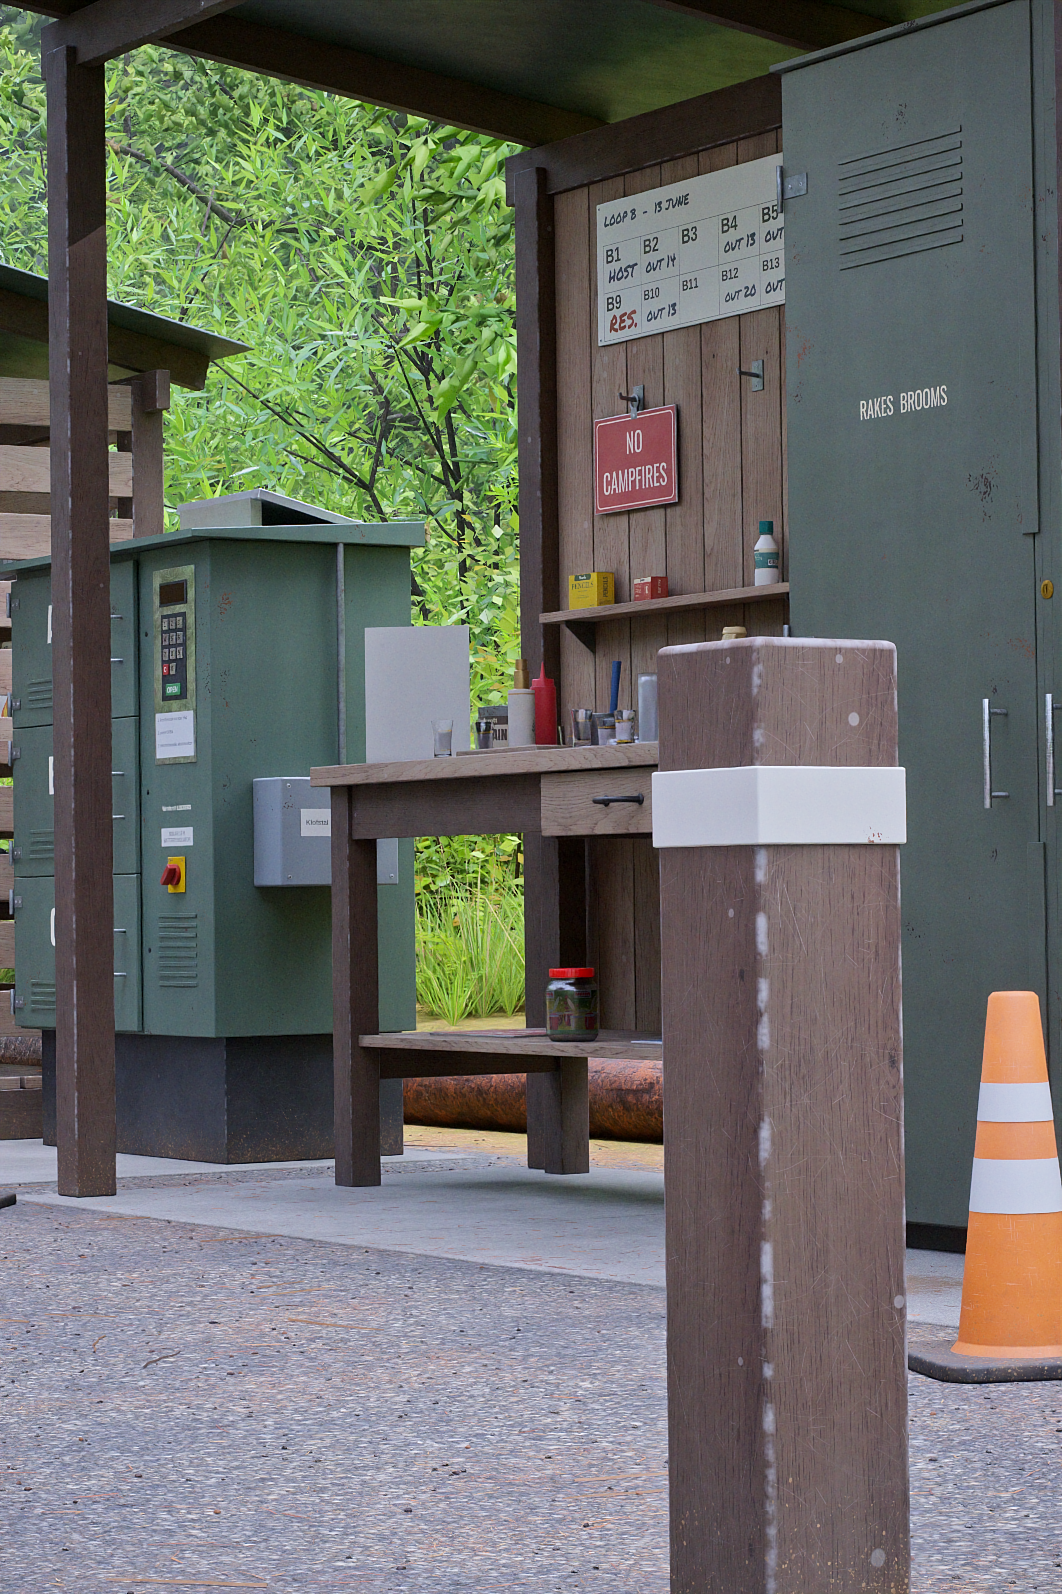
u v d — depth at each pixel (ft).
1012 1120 15.250
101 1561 11.103
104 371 25.103
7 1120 31.134
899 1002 9.824
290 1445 13.435
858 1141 9.738
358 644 28.424
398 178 76.387
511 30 25.530
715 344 25.402
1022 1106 15.255
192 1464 13.009
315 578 28.241
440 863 41.467
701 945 9.805
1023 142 19.523
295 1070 28.142
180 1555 11.188
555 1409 14.293
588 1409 14.281
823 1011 9.689
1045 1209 15.226
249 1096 27.928
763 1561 9.573
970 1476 12.507
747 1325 9.633
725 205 25.269
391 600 28.590
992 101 19.759
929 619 20.182
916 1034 20.265
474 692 46.657
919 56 20.266
